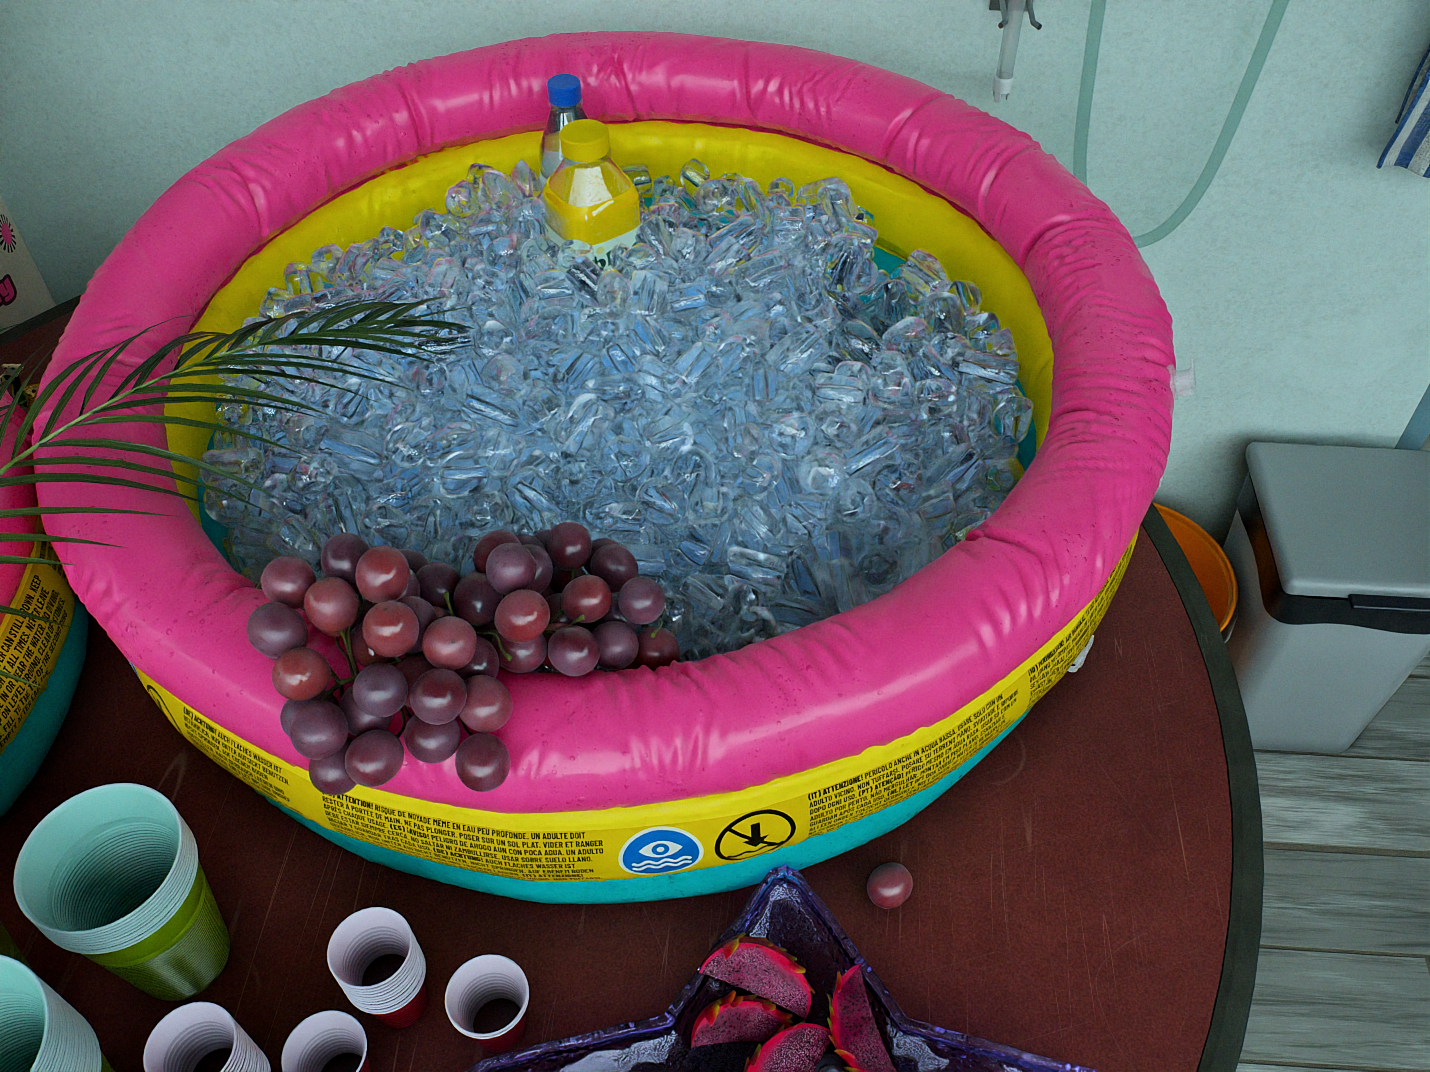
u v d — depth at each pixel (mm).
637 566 783
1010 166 1028
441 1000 793
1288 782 1721
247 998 795
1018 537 748
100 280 950
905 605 714
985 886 840
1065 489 771
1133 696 941
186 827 730
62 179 1517
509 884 801
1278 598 1506
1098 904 829
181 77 1398
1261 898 829
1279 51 1263
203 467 808
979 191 1048
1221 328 1536
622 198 1070
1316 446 1603
